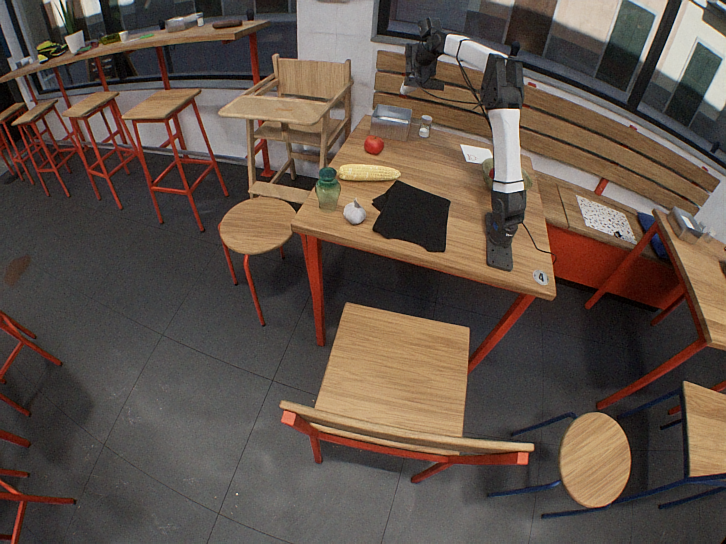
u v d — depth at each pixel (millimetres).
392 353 900
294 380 1283
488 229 824
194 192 2010
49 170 1767
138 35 1452
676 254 878
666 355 1377
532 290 724
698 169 1125
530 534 873
